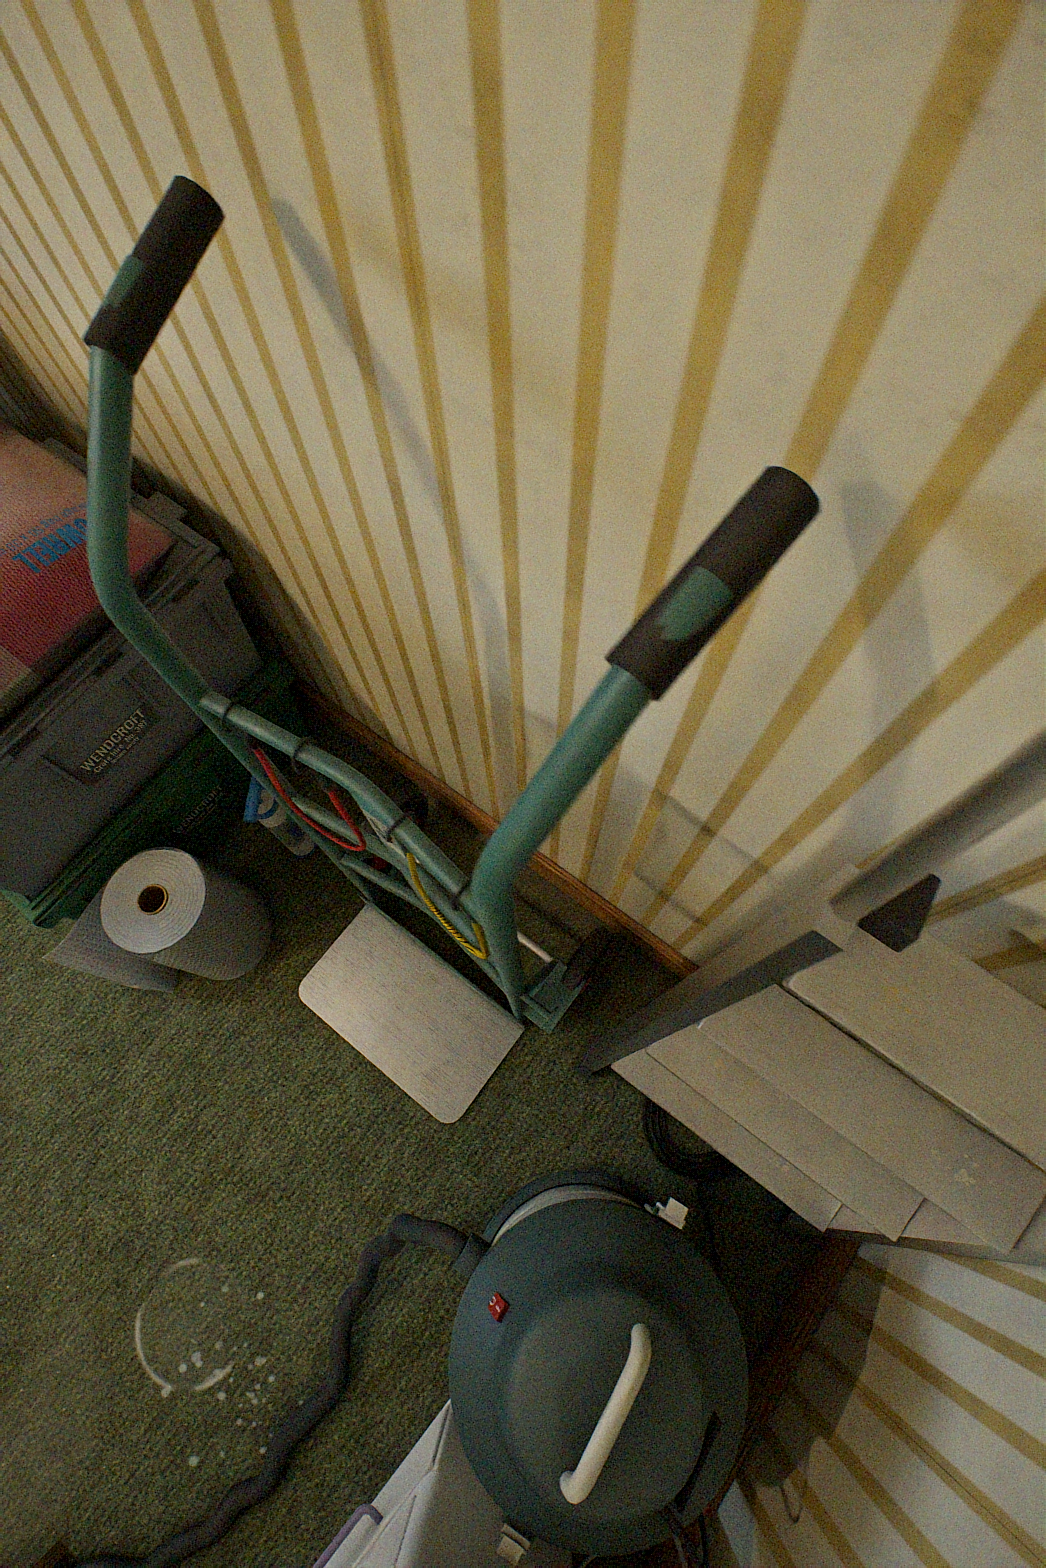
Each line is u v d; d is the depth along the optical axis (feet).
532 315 1.317
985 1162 2.110
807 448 1.173
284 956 4.504
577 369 1.350
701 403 1.236
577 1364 2.406
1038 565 1.074
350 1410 3.608
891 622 1.340
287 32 1.168
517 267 1.255
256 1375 3.675
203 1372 3.685
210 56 1.305
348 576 2.902
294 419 2.185
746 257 1.000
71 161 1.855
